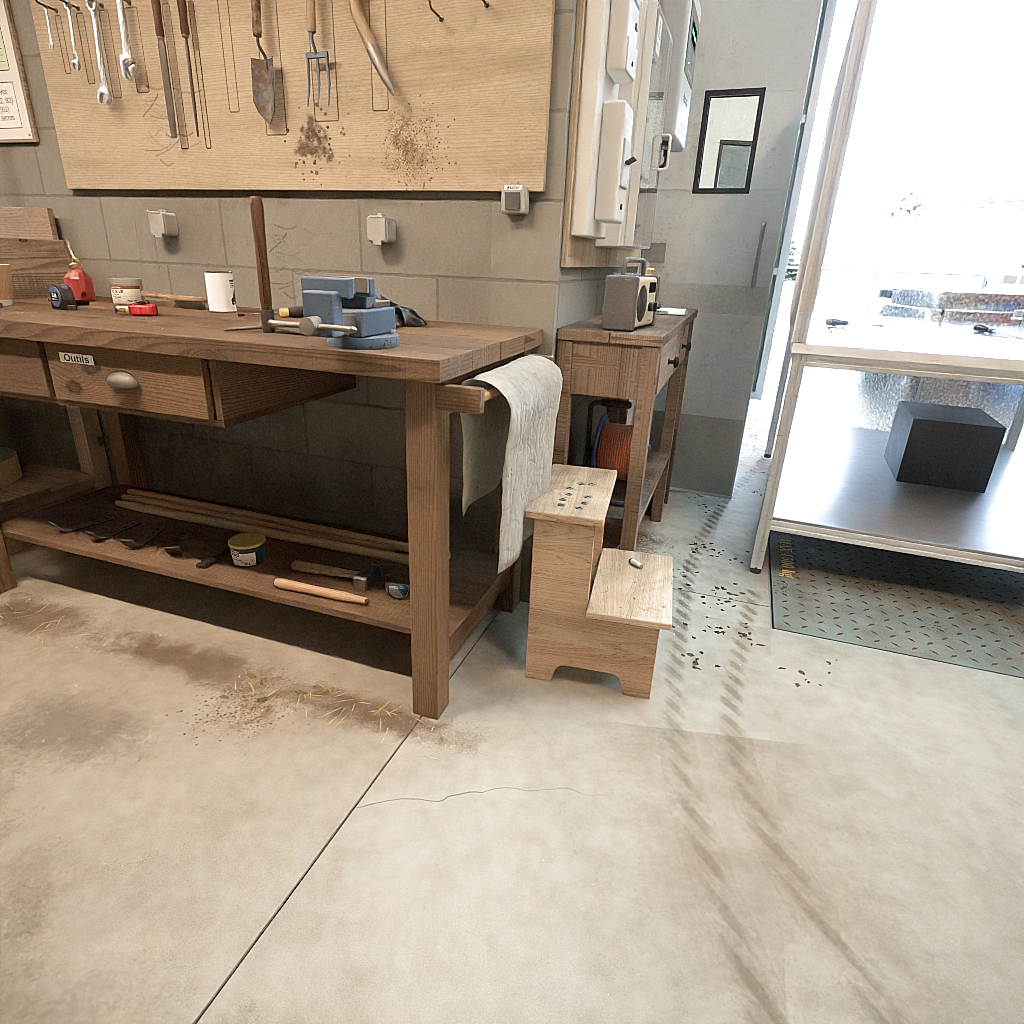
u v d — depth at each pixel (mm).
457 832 1271
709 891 1171
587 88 1580
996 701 1722
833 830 1308
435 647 1492
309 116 1777
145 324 1547
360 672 1742
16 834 1232
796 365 2093
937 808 1371
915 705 1694
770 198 2606
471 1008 976
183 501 2249
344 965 1028
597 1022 964
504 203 1666
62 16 1929
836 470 2839
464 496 1414
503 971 1028
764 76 2478
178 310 1895
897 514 2354
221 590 2129
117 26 1880
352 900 1131
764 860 1236
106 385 1530
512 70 1567
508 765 1443
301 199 1897
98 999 969
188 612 1995
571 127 1609
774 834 1294
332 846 1231
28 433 2680
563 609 1640
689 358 2940
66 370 1558
